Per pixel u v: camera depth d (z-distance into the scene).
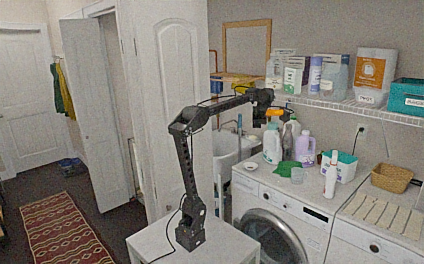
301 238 1.405
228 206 2.848
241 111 2.543
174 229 1.136
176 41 1.180
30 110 3.629
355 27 1.589
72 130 4.014
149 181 1.566
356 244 1.152
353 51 1.645
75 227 2.573
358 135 1.767
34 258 2.166
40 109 3.723
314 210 1.284
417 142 1.498
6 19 3.139
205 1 1.221
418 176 1.541
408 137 1.530
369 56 1.445
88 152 2.513
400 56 1.446
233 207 1.790
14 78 3.394
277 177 1.532
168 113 1.249
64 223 2.631
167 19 1.118
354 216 1.169
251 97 1.119
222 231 1.114
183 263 0.959
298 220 1.387
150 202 1.613
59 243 2.349
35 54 3.495
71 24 2.120
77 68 2.257
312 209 1.292
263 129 2.397
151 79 1.138
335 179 1.270
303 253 1.397
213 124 2.929
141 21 1.041
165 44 1.146
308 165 1.633
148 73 1.121
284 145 1.690
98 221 2.675
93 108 2.444
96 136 2.526
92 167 2.578
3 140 3.449
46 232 2.490
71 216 2.743
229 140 2.615
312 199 1.315
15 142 3.593
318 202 1.289
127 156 2.952
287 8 1.901
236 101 1.094
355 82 1.550
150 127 1.196
